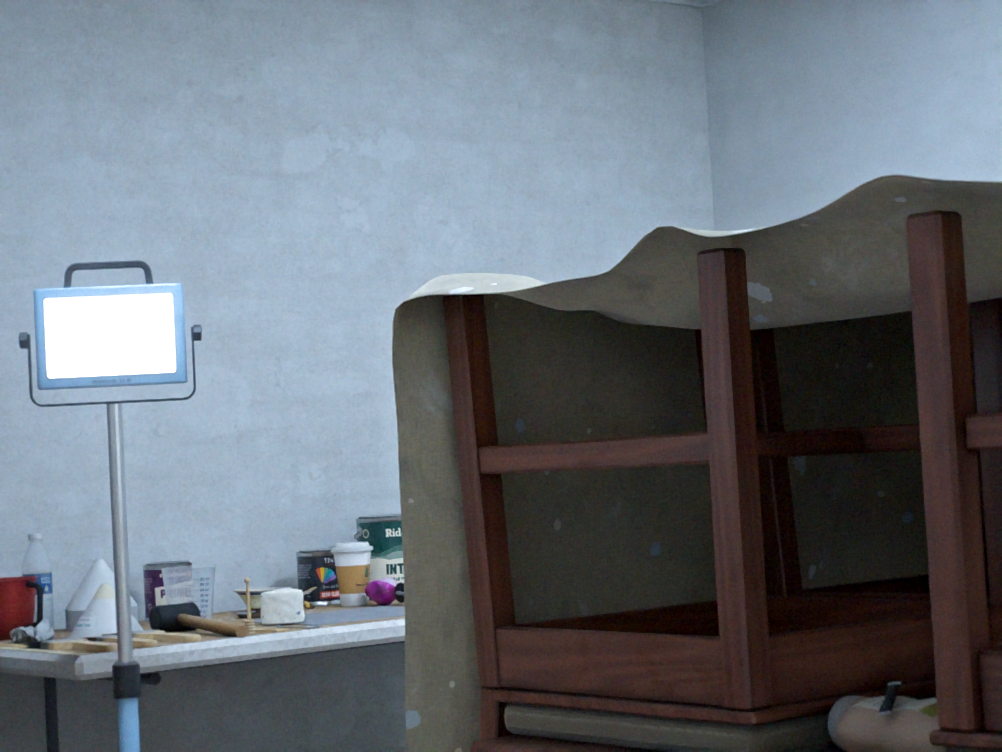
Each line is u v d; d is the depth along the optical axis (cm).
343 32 503.0
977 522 165.2
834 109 546.8
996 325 210.2
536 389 231.7
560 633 206.4
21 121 445.2
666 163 572.0
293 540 482.7
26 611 414.4
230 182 478.7
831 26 547.3
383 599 452.8
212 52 478.1
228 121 479.5
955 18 515.0
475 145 527.6
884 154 533.5
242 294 478.5
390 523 474.5
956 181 161.5
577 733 203.1
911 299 167.0
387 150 509.1
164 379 338.6
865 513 272.9
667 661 193.8
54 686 414.3
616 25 563.4
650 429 241.8
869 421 274.5
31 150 446.2
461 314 218.5
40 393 443.3
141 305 338.7
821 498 262.1
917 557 267.7
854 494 271.9
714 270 186.1
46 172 448.2
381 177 507.3
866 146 538.3
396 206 509.7
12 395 439.1
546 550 231.5
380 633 406.5
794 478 259.5
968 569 163.9
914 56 525.4
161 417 462.2
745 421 185.8
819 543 262.0
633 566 240.8
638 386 240.1
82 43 456.2
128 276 459.4
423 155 516.4
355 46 505.1
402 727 499.1
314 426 488.9
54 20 452.1
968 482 164.8
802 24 555.4
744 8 572.4
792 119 558.7
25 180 444.8
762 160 567.7
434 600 219.3
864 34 538.4
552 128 545.3
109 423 338.3
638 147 565.4
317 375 490.6
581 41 554.4
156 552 458.8
